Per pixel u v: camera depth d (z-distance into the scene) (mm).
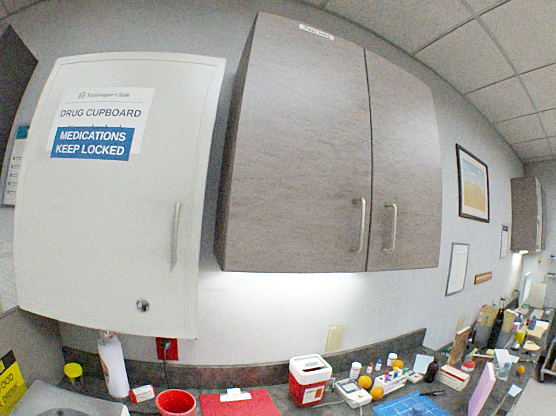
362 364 821
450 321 1071
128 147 382
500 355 718
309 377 572
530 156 1524
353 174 463
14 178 438
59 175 333
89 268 356
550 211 1385
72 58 319
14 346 247
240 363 686
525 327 999
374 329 859
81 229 352
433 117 572
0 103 312
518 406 694
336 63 460
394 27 804
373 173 481
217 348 665
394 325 898
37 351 340
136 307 385
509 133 1338
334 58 459
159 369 584
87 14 479
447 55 857
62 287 332
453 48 781
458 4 481
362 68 484
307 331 761
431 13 617
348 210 458
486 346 979
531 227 1243
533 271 1565
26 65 368
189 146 421
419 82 561
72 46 482
